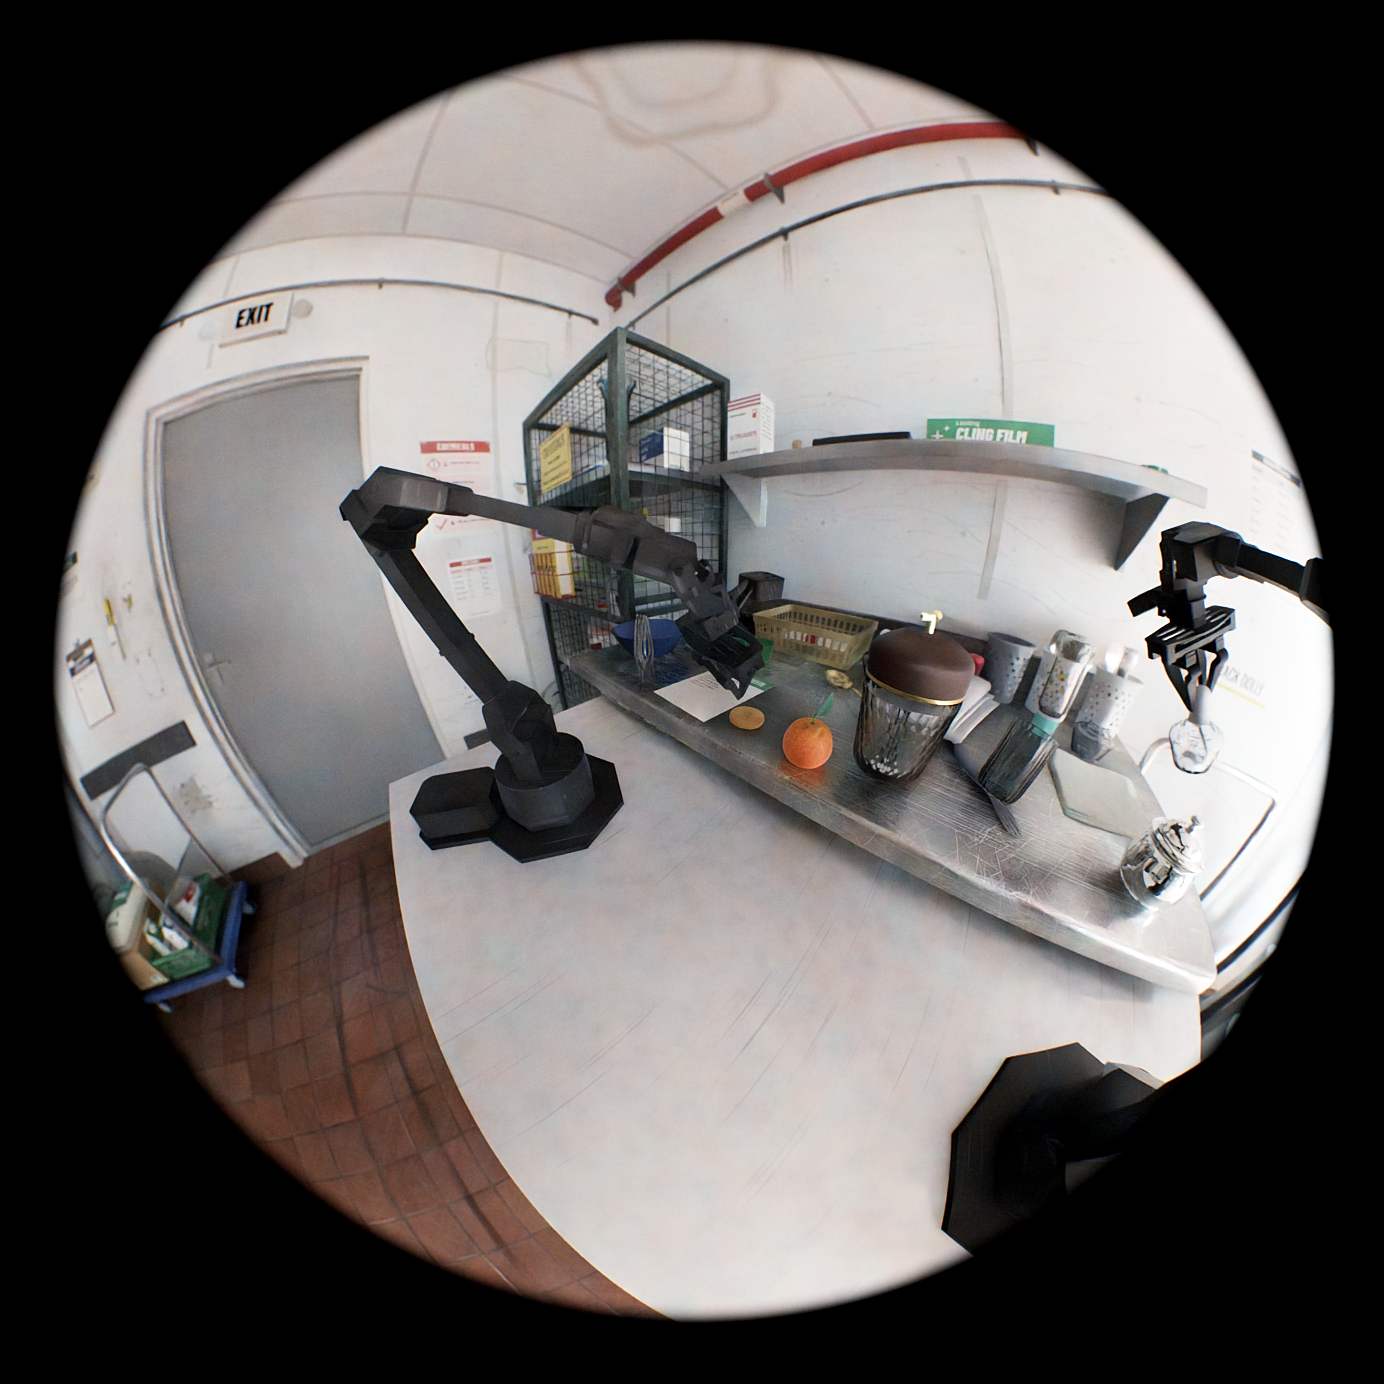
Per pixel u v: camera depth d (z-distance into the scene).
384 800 1.197
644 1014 0.189
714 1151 0.092
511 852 0.321
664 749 0.531
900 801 0.326
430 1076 0.365
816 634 0.714
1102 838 0.205
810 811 0.354
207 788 0.462
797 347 0.682
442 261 0.502
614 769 0.469
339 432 0.657
